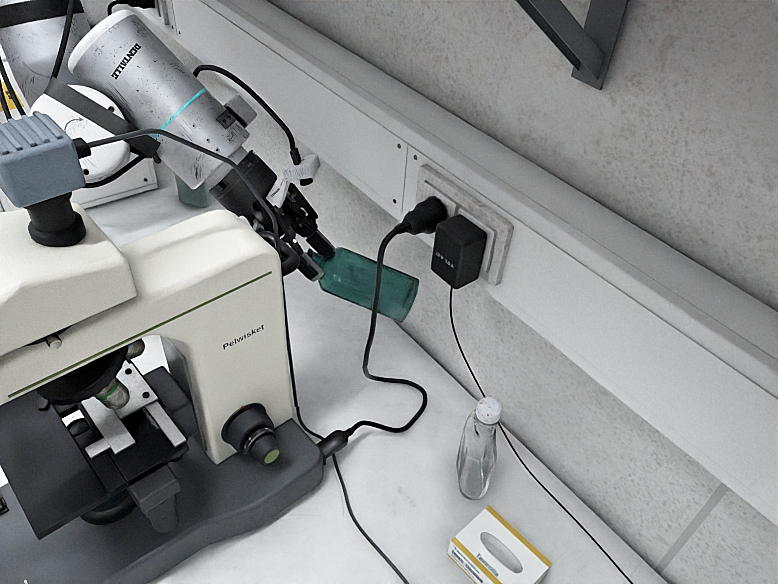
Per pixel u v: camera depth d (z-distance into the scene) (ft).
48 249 1.604
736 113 1.605
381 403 3.024
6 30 2.426
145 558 2.217
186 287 1.878
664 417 1.857
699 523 2.241
